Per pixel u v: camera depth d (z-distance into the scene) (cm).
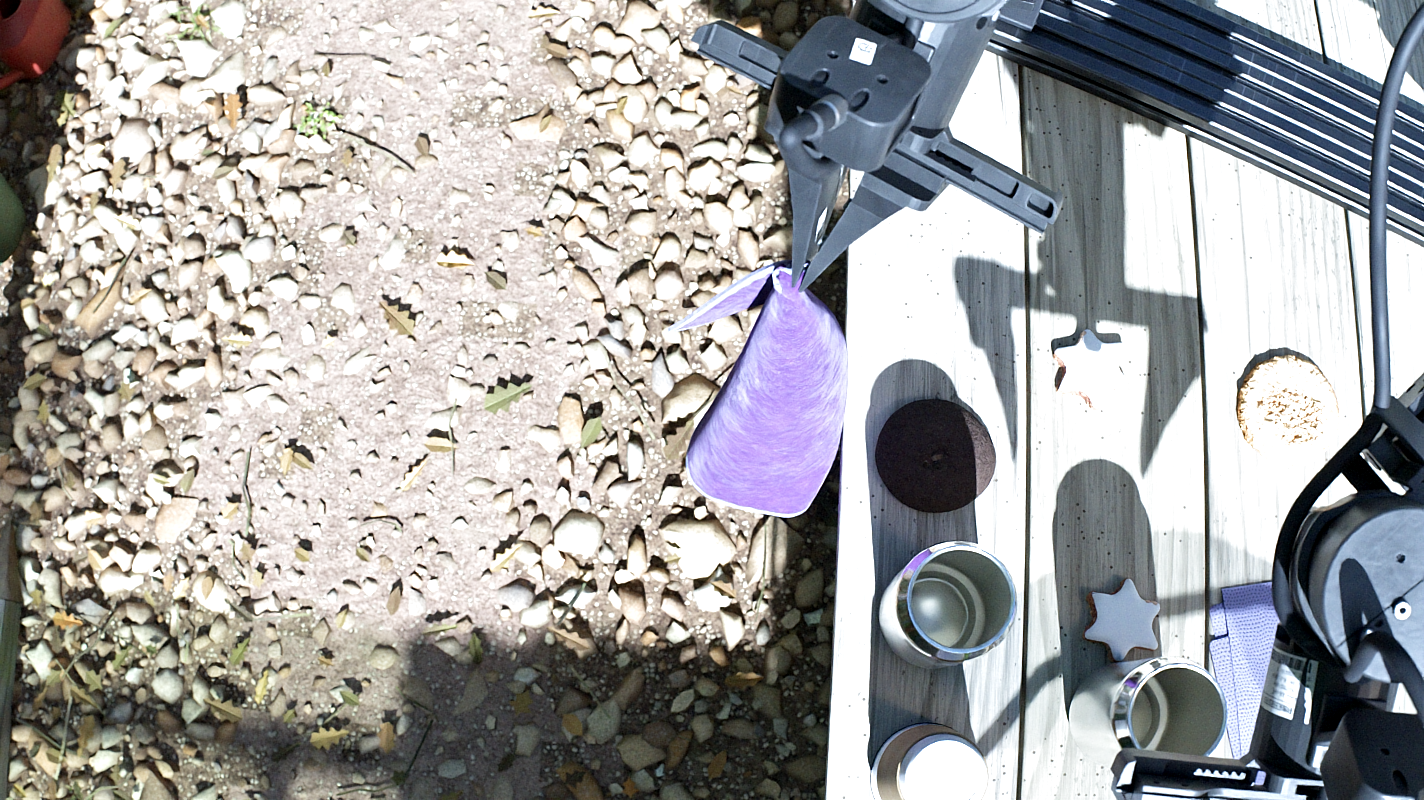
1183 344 80.0
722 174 167.4
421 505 156.2
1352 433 78.0
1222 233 81.8
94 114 173.1
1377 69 84.7
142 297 163.3
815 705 150.0
